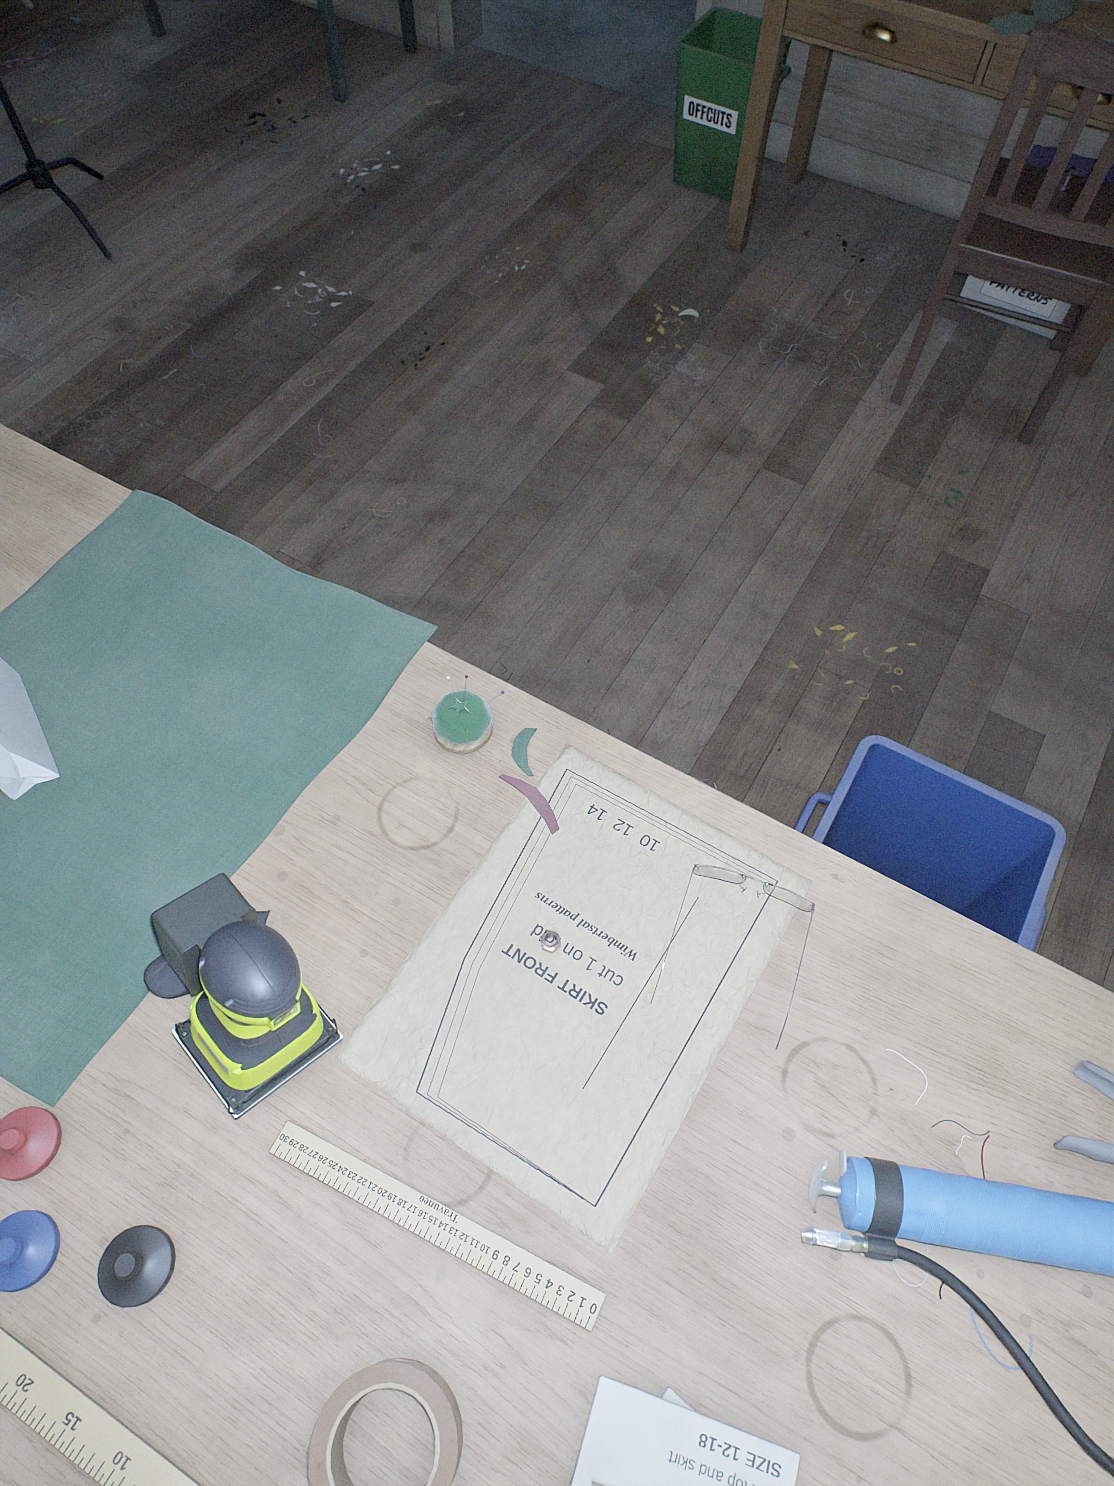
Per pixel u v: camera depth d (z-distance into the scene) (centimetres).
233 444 251.1
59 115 331.7
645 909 93.0
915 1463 71.2
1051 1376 74.3
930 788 151.9
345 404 260.0
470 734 98.7
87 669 105.8
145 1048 85.2
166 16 370.1
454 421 257.6
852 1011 88.5
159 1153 80.9
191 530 116.6
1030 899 138.3
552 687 214.1
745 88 282.7
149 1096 83.2
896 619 226.5
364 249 296.2
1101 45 183.3
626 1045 86.3
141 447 249.8
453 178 317.5
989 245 227.5
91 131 326.9
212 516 237.9
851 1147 82.4
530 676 215.6
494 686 106.0
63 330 273.0
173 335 273.1
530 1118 83.0
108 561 113.8
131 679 105.3
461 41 360.3
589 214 308.8
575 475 248.4
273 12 373.8
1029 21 220.3
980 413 264.4
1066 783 204.7
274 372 266.0
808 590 230.4
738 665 218.5
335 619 110.2
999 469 253.2
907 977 90.2
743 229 292.5
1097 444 259.1
